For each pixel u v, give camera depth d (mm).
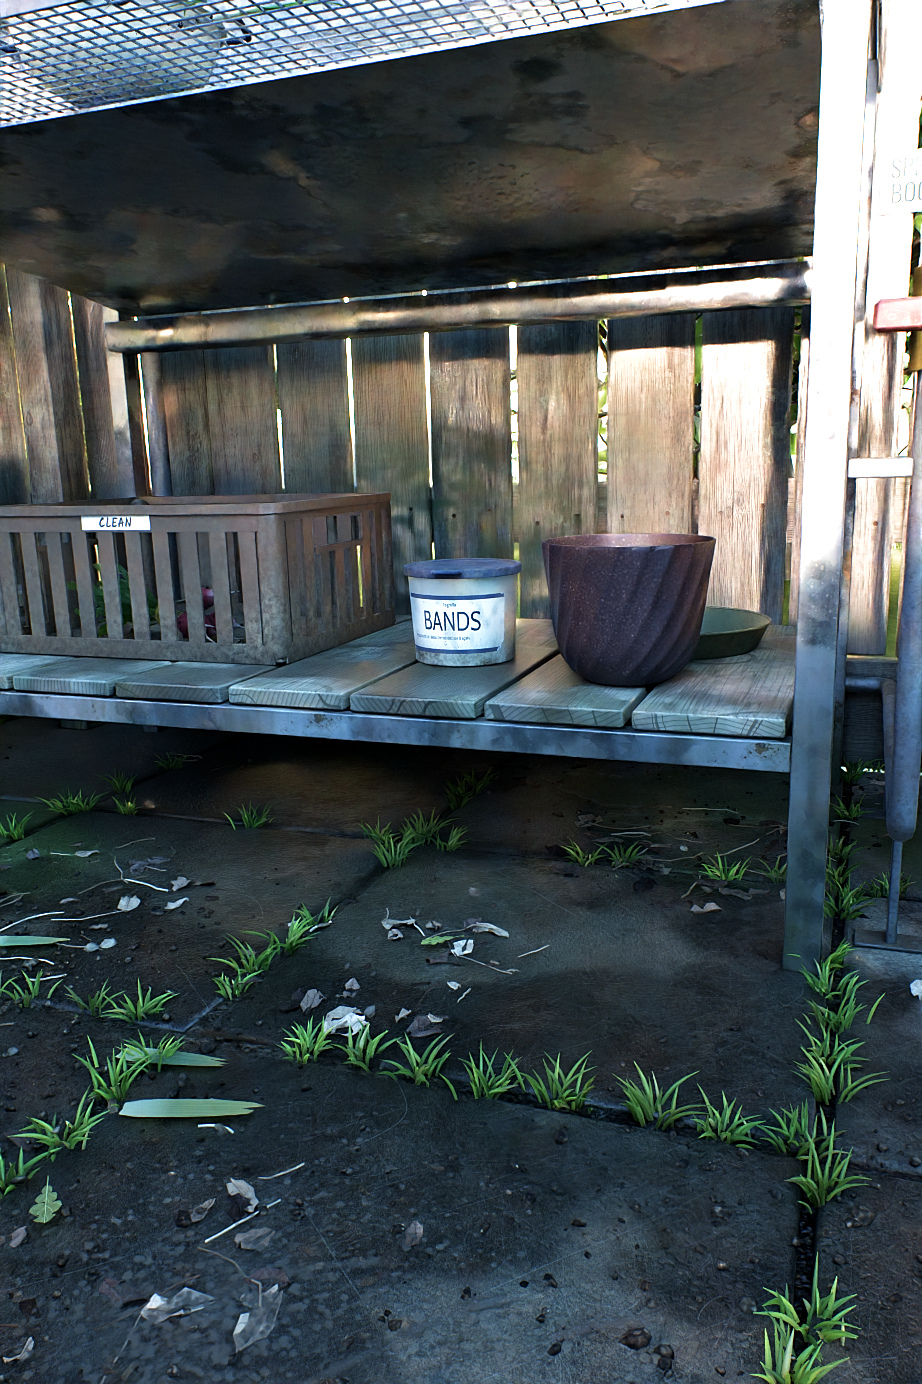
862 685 1375
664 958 908
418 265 1329
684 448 1421
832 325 761
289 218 1184
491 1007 835
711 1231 587
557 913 1004
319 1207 616
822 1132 680
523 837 1208
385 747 1605
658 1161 646
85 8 998
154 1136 687
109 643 1192
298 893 1068
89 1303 551
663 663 948
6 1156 670
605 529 1501
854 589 1385
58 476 1664
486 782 1409
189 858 1172
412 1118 697
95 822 1302
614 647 936
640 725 884
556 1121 689
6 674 1122
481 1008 834
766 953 911
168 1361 513
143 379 1570
